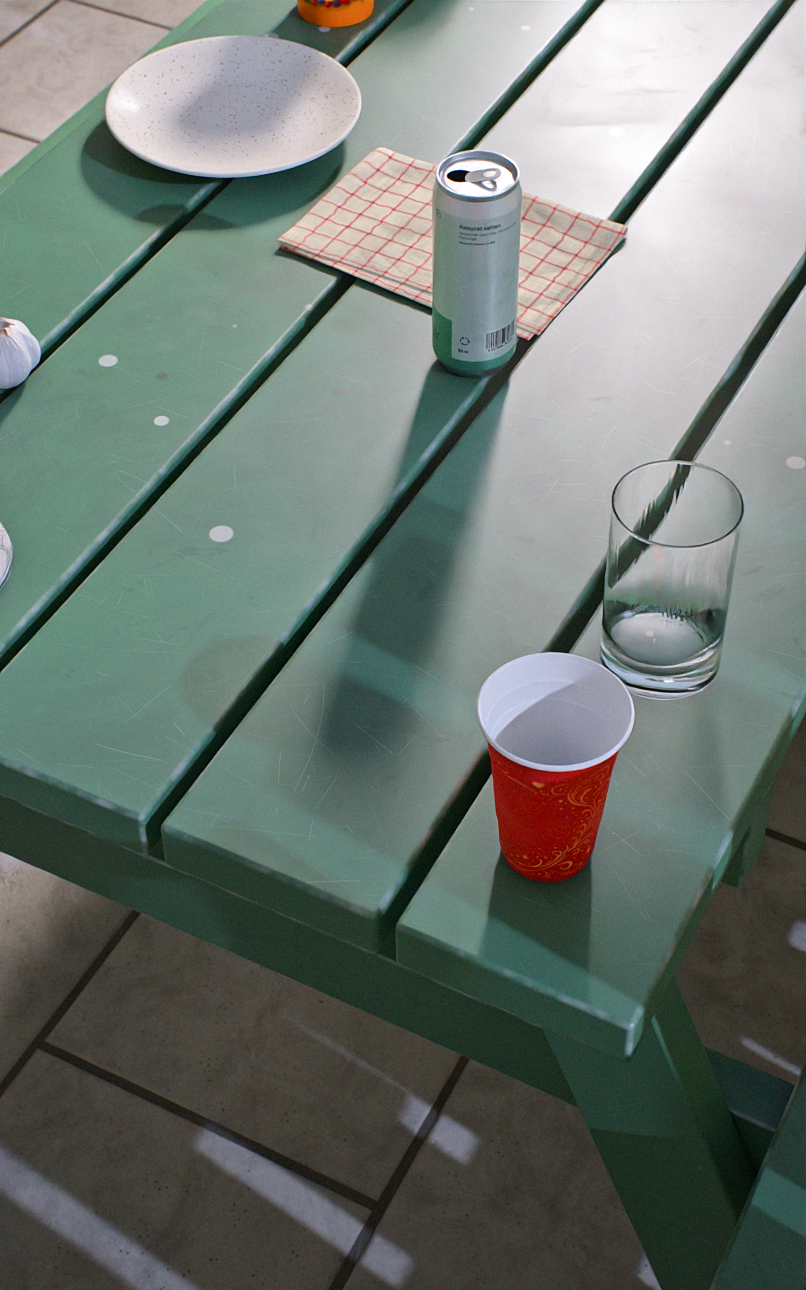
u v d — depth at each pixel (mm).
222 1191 1733
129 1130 1774
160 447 1312
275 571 1229
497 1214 1715
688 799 1099
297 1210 1720
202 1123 1780
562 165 1543
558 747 1062
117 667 1173
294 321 1408
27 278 1444
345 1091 1799
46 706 1151
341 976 1464
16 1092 1802
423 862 1089
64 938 1918
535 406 1340
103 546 1256
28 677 1168
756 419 1328
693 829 1085
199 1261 1689
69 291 1433
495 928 1039
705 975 1883
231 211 1503
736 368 1375
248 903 1459
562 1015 1019
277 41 1630
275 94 1601
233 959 1899
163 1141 1766
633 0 1717
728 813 1092
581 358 1376
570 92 1616
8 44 3087
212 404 1343
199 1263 1688
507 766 994
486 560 1235
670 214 1496
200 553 1241
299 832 1085
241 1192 1732
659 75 1632
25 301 1425
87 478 1291
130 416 1335
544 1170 1743
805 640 1184
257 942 1490
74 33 3111
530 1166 1746
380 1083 1804
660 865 1068
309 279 1442
